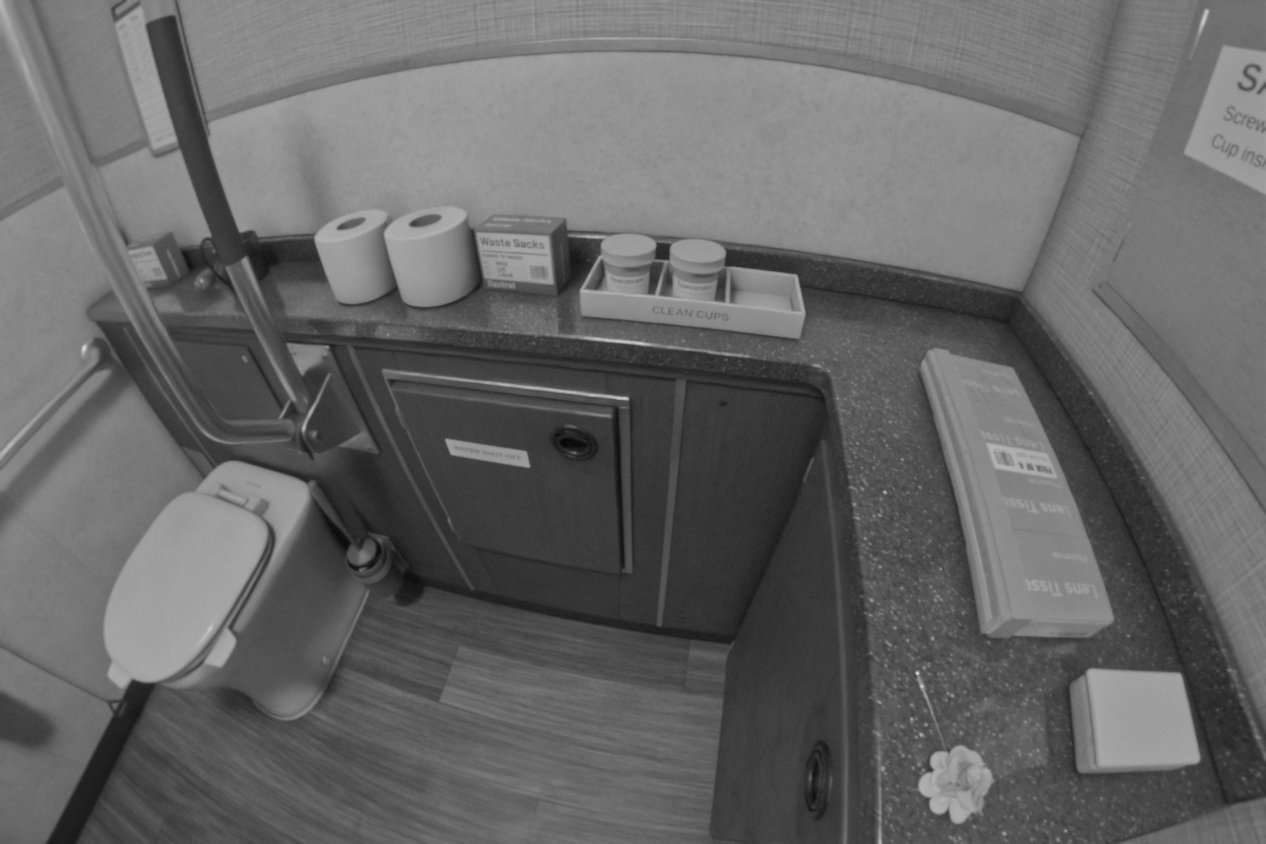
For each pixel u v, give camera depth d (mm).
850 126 475
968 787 185
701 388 558
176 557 665
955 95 418
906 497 362
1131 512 317
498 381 604
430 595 1157
